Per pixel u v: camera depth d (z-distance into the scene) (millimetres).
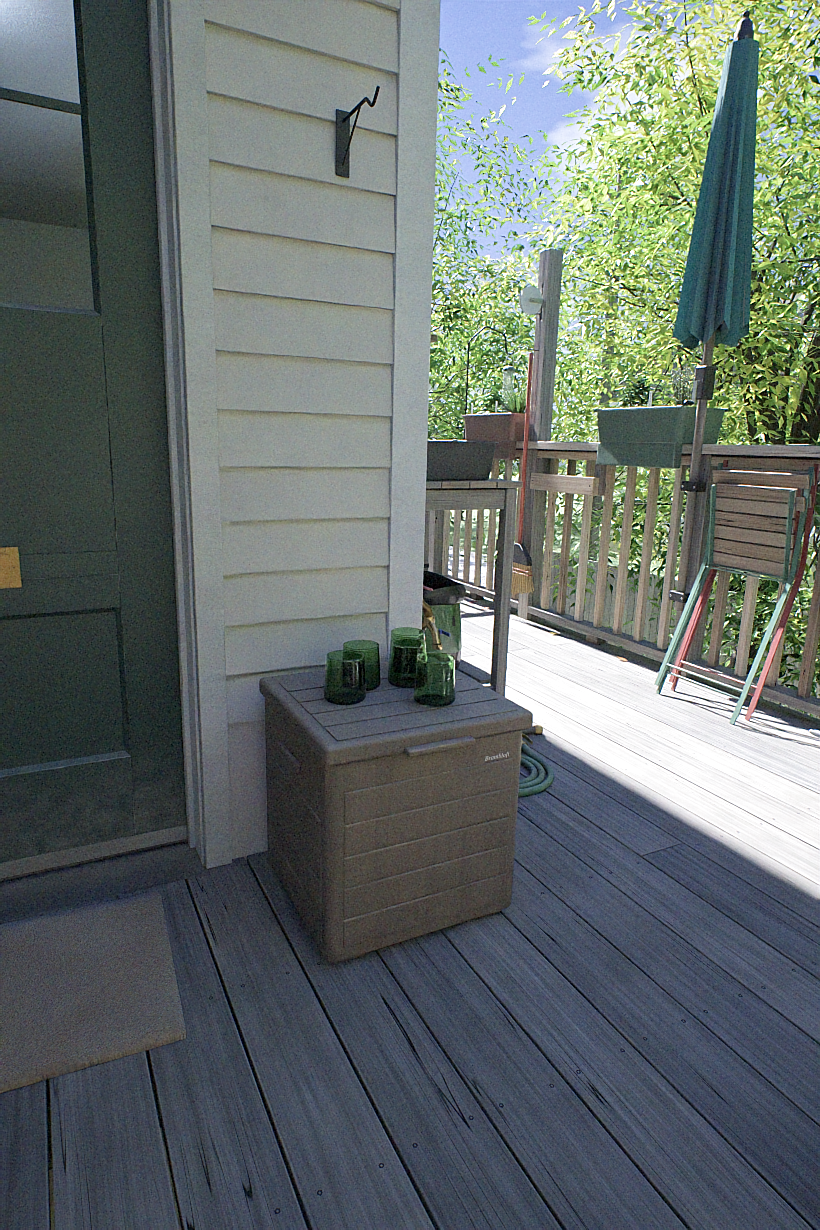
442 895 1424
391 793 1317
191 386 1429
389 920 1378
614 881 1662
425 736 1312
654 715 2701
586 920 1524
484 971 1366
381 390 1646
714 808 2011
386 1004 1280
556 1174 989
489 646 3574
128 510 1551
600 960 1403
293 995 1297
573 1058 1176
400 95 1515
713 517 2847
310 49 1426
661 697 2899
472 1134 1043
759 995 1325
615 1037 1220
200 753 1613
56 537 1499
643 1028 1241
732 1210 947
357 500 1674
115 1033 1188
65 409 1457
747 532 2732
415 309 1631
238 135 1402
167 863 1676
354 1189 963
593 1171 994
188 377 1423
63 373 1442
